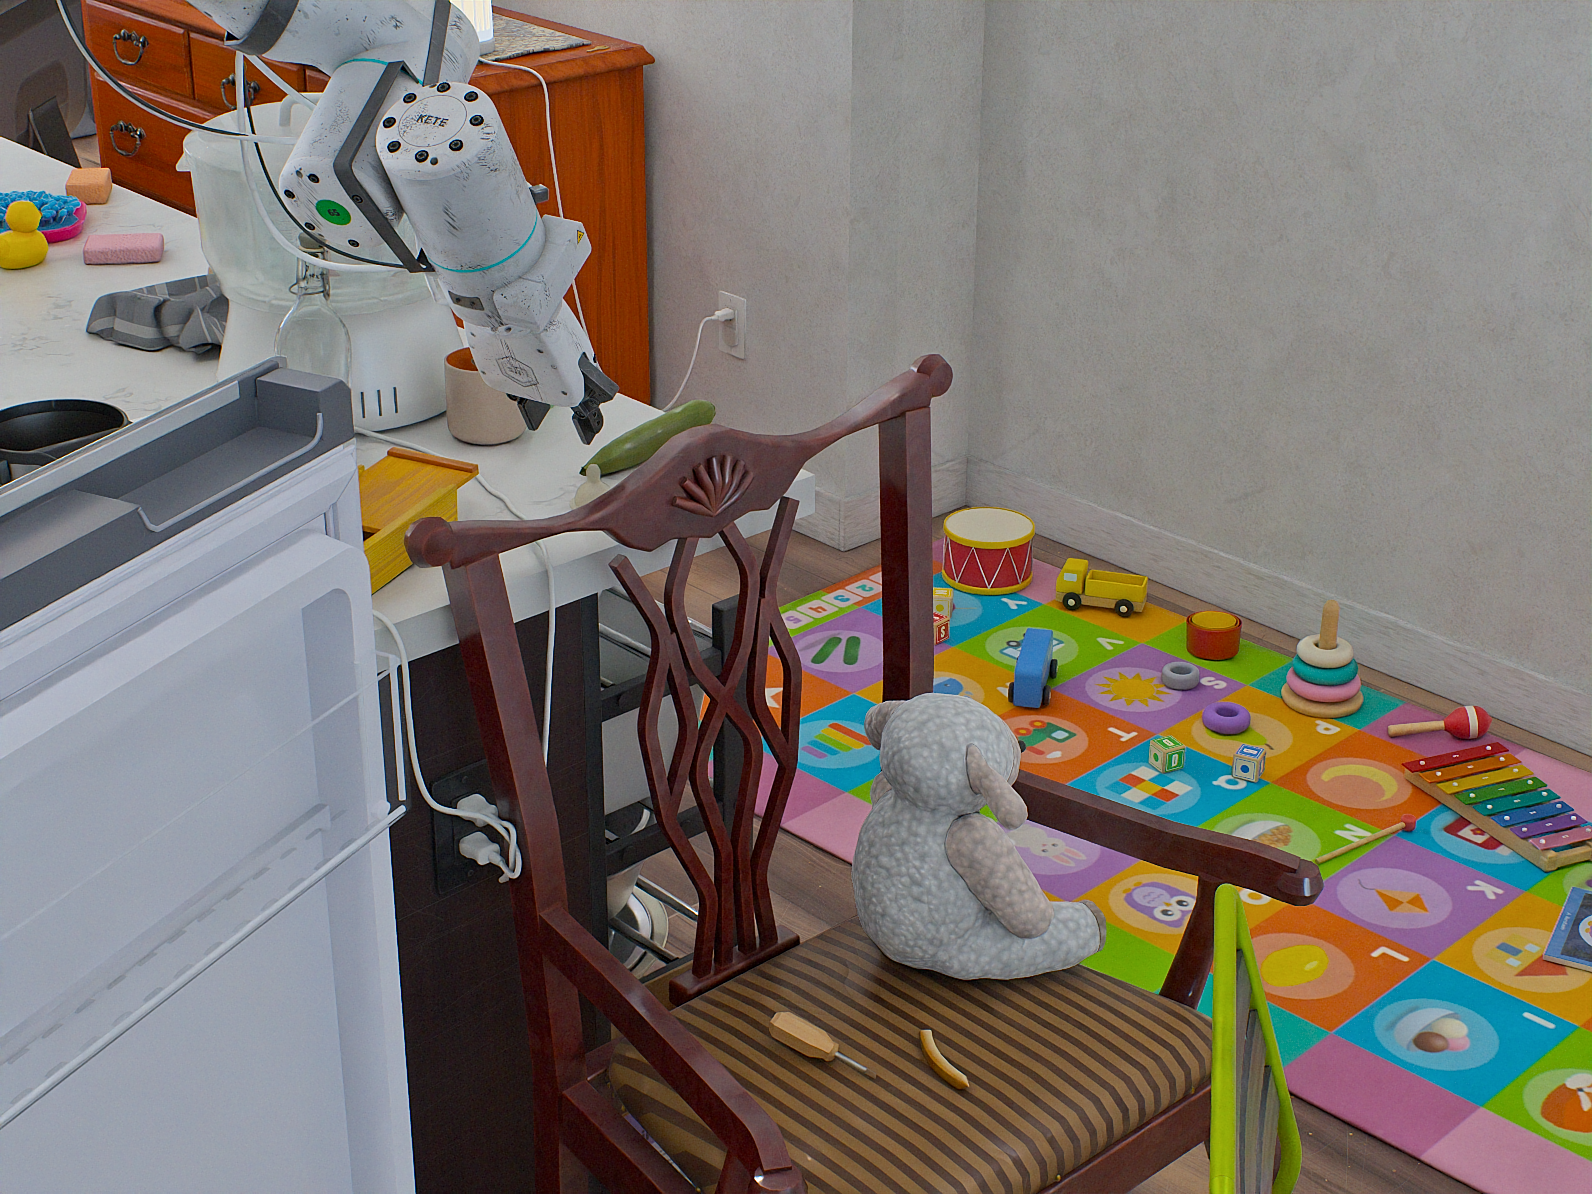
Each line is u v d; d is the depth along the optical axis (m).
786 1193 1.858
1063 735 3.816
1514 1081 3.023
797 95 4.211
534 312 1.987
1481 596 3.859
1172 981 2.381
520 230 1.968
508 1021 2.330
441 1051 2.281
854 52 4.087
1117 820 2.350
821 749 3.770
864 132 4.163
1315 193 3.870
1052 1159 2.139
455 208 1.915
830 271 4.278
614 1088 2.249
